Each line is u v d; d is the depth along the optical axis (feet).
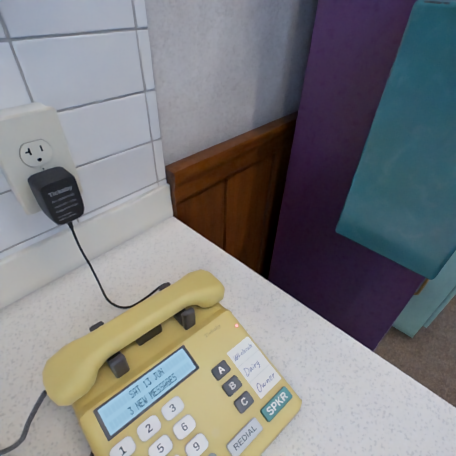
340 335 1.390
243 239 2.927
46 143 1.148
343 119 1.933
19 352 1.270
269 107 2.354
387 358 4.413
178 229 1.917
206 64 1.712
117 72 1.340
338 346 1.348
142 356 1.105
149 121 1.587
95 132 1.393
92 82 1.282
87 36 1.188
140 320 1.062
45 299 1.476
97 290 1.530
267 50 2.034
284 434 1.080
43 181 1.123
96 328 1.078
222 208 2.395
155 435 0.944
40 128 1.114
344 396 1.187
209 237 2.449
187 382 1.053
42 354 1.267
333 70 1.835
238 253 2.990
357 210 1.526
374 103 1.766
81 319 1.400
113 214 1.646
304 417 1.124
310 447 1.053
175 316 1.213
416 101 1.141
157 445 0.921
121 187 1.642
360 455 1.041
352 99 1.839
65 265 1.570
